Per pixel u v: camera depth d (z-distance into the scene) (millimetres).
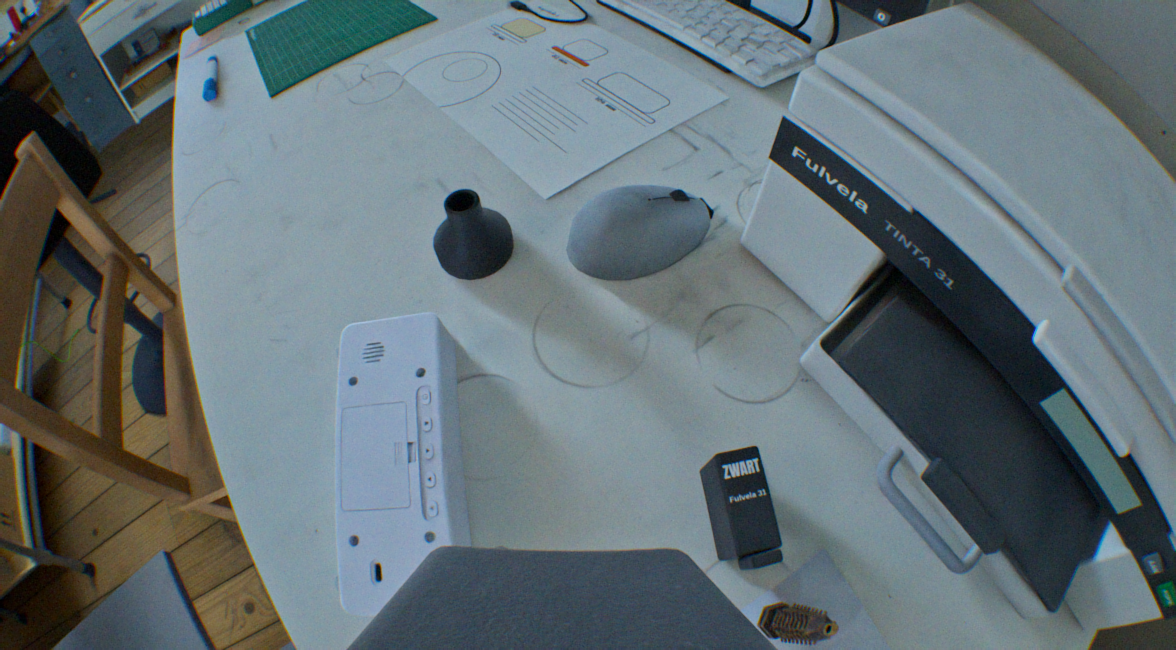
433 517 199
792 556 211
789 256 276
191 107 455
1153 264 123
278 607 191
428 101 412
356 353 242
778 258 286
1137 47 185
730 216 331
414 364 239
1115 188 151
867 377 204
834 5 383
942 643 171
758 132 384
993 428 185
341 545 188
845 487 229
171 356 585
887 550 207
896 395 199
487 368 271
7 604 507
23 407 232
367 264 311
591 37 470
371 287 301
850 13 464
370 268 309
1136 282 117
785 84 429
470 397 261
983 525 155
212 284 305
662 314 289
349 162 369
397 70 446
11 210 267
